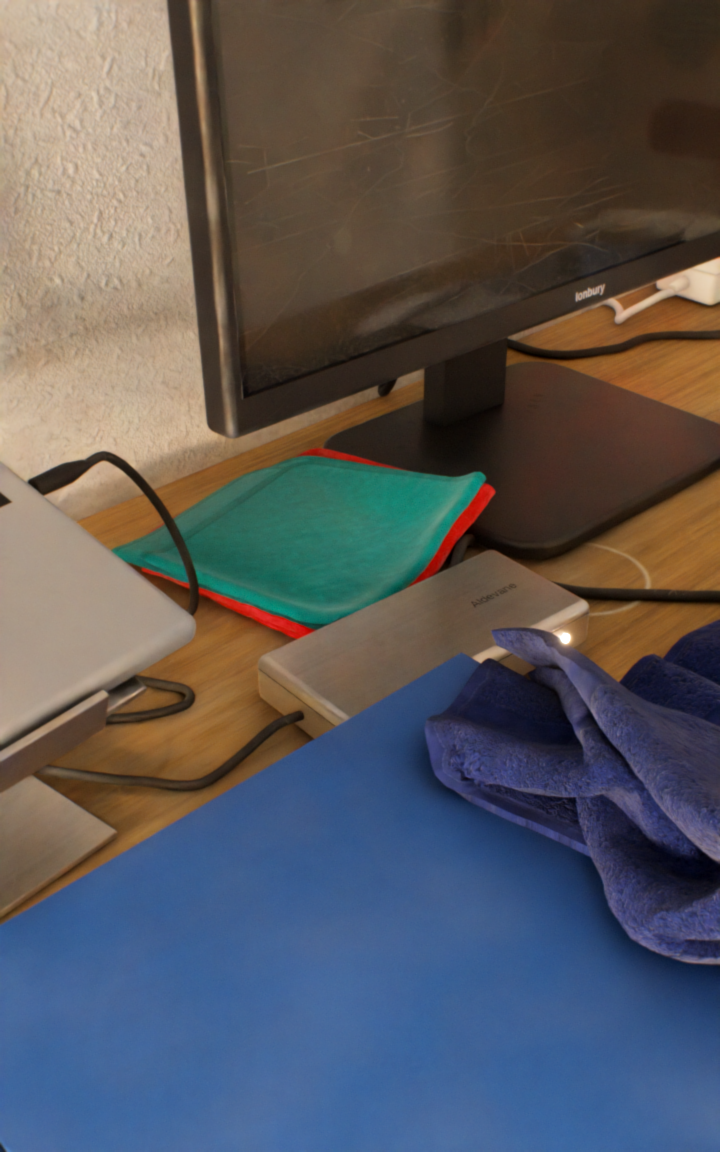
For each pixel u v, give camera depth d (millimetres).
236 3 574
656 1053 438
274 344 650
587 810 516
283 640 720
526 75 710
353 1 616
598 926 483
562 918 487
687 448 876
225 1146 410
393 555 764
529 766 517
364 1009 453
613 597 747
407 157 670
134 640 550
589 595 746
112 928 483
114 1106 422
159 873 506
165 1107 422
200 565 755
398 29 640
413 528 781
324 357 676
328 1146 410
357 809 535
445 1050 439
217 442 941
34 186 767
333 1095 425
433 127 676
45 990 460
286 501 817
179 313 874
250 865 510
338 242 657
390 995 458
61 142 768
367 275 678
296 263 643
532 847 517
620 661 703
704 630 691
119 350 852
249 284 628
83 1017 451
